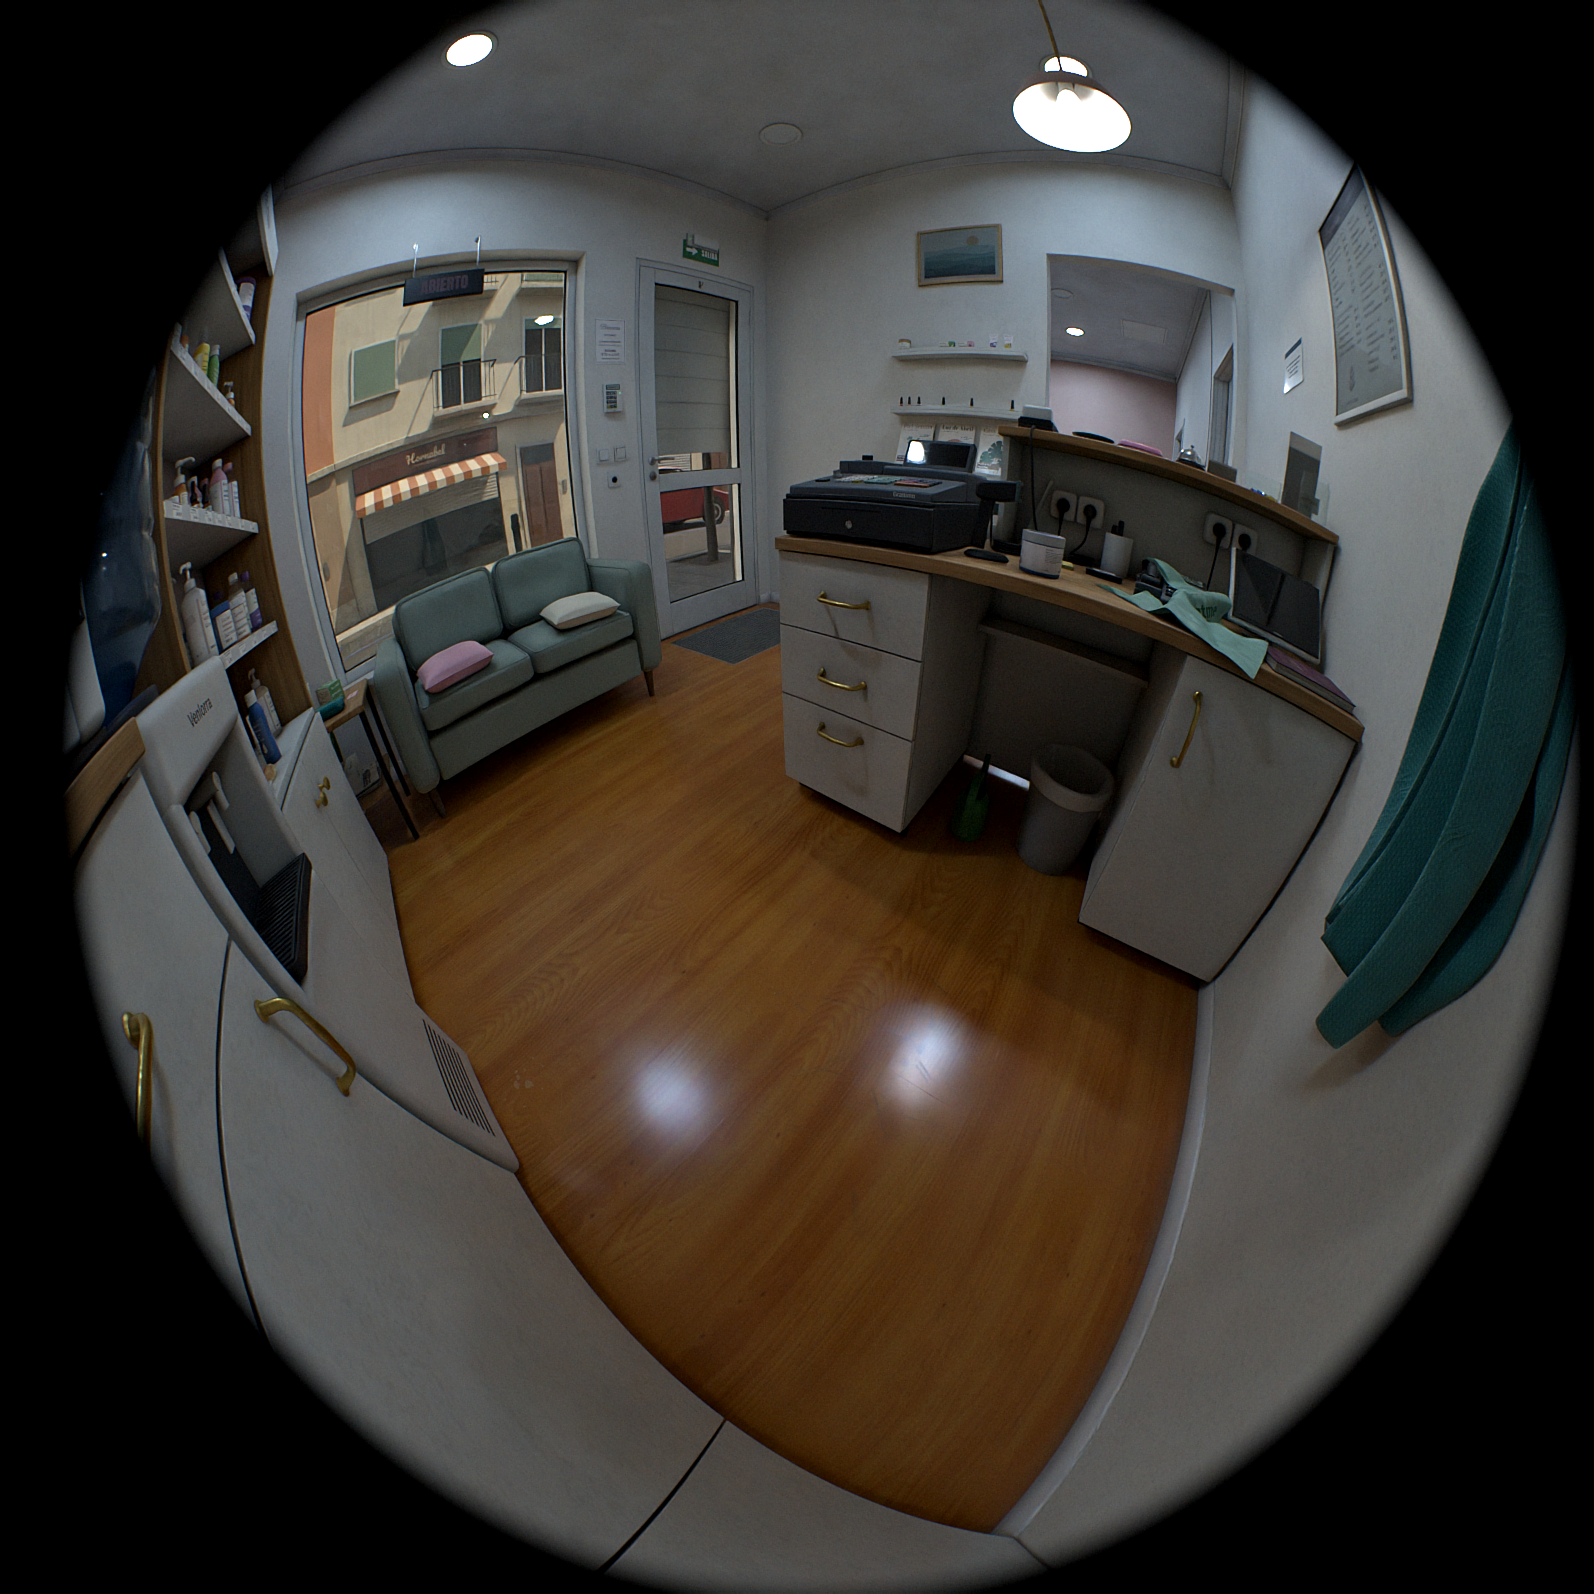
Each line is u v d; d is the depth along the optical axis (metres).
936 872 1.176
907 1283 0.429
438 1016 0.713
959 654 1.163
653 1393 0.183
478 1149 0.419
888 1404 0.247
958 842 1.267
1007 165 0.904
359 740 1.252
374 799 1.013
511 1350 0.112
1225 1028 0.586
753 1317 0.381
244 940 0.134
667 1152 0.606
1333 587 0.481
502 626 1.552
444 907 0.973
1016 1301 0.369
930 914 1.064
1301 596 0.528
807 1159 0.618
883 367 2.001
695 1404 0.201
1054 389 4.090
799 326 2.124
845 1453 0.169
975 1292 0.399
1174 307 1.675
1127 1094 0.635
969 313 1.571
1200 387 1.858
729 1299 0.403
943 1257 0.460
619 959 0.935
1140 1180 0.484
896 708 1.046
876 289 1.749
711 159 1.044
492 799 1.384
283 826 0.292
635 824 1.315
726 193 1.406
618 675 1.776
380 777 1.110
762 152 1.040
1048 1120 0.634
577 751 1.645
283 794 0.403
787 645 1.181
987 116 0.604
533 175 0.649
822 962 0.960
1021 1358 0.277
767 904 1.092
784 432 2.589
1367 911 0.208
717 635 2.698
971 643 1.231
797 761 1.355
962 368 1.764
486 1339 0.102
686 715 1.868
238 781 0.213
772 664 2.305
